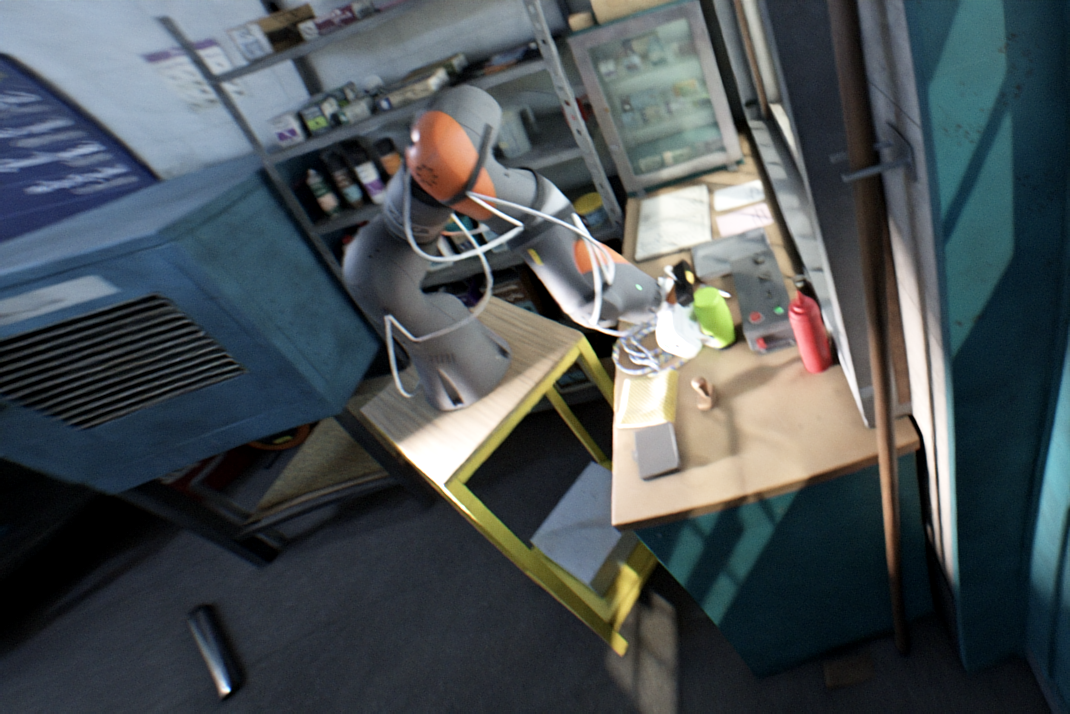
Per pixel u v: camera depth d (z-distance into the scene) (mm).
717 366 1087
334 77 1812
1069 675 886
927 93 441
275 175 1496
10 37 1571
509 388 1084
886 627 1182
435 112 795
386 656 1393
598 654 1274
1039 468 715
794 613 1047
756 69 1929
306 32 1437
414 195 856
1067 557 742
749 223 1535
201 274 1261
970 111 454
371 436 1622
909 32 439
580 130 1651
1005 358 595
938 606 1196
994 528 797
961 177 478
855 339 762
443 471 895
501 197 840
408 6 1417
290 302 1476
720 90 1728
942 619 1185
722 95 1735
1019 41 439
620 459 909
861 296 731
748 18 1848
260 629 1559
